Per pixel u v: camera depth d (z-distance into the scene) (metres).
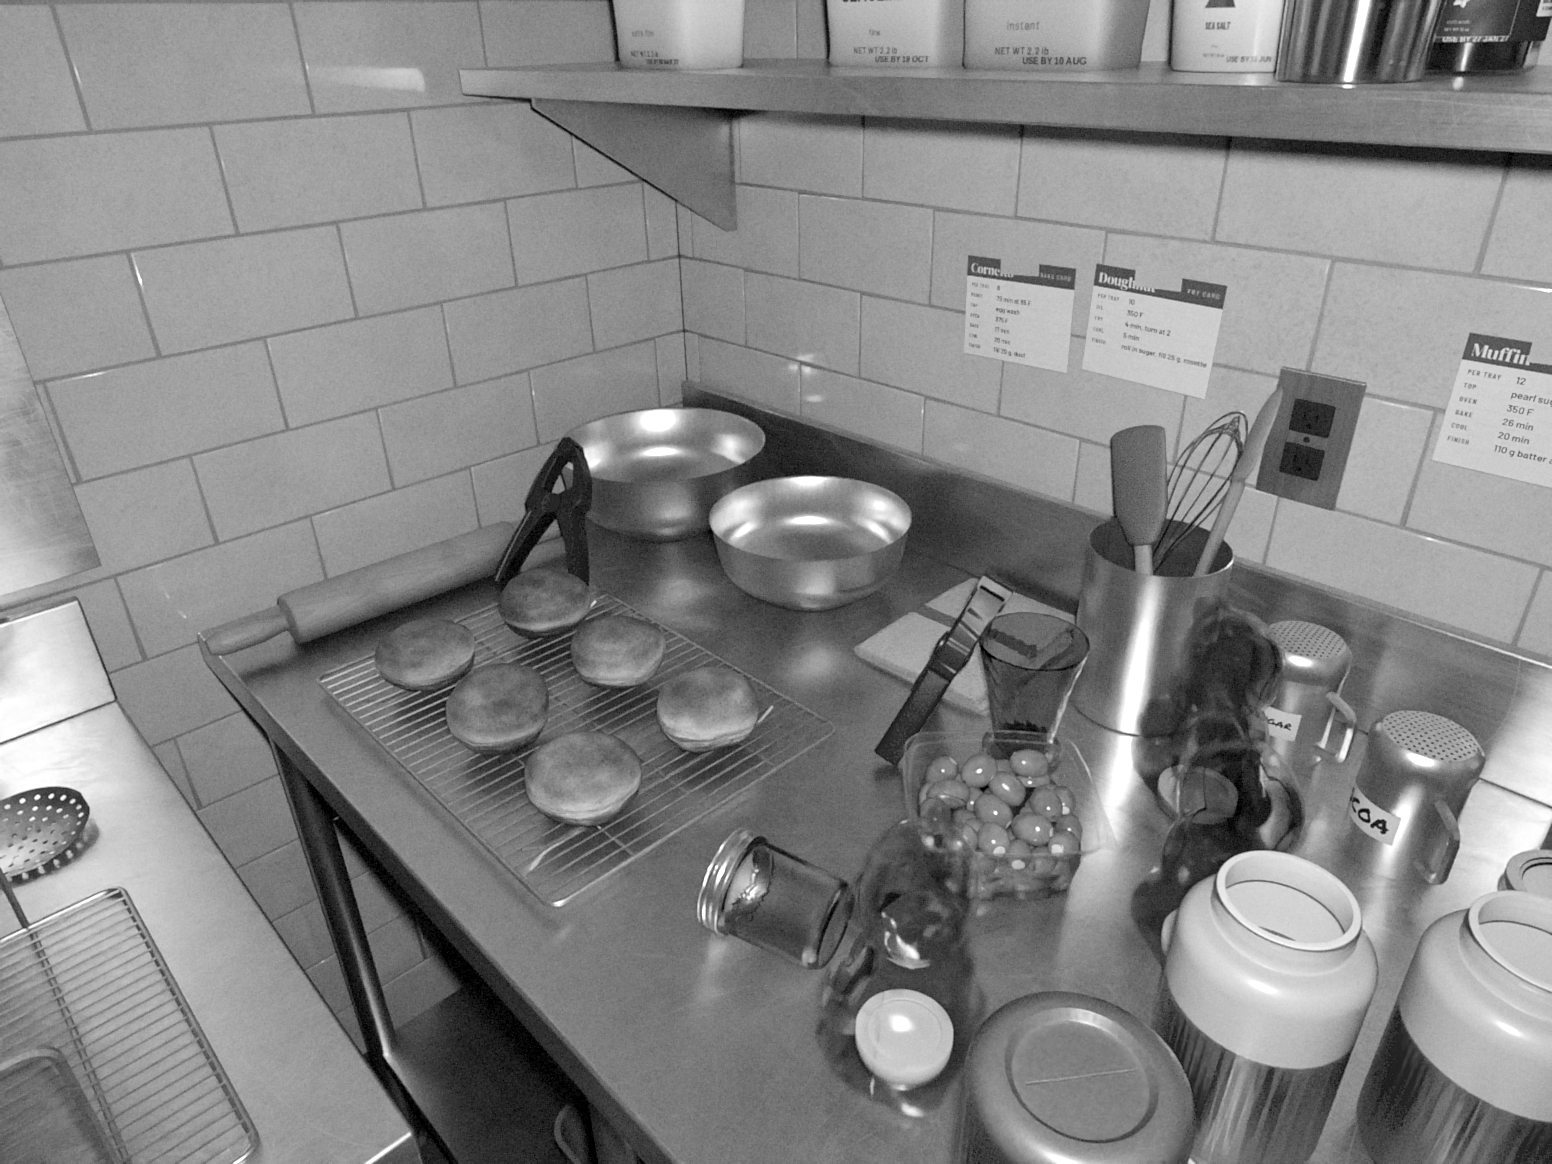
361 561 1.237
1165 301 0.927
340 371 1.144
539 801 0.790
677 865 0.785
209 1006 0.727
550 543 1.282
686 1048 0.644
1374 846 0.754
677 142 1.205
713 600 1.146
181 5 0.933
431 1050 1.422
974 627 0.822
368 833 0.842
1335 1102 0.602
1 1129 0.647
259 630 1.043
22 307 0.926
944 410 1.168
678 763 0.894
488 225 1.208
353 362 1.151
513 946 0.719
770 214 1.260
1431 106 0.486
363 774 0.890
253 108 1.000
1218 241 0.884
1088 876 0.766
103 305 0.969
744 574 1.069
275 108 1.014
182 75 0.952
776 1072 0.628
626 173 1.313
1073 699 0.953
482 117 1.160
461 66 1.125
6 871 0.845
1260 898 0.581
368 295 1.138
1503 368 0.757
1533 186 0.715
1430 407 0.811
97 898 0.818
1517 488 0.785
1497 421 0.772
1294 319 0.861
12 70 0.867
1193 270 0.908
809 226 1.220
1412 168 0.763
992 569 1.160
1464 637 0.824
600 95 0.929
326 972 1.401
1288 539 0.929
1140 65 0.787
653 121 1.174
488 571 1.185
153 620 1.094
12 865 0.856
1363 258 0.808
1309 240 0.831
